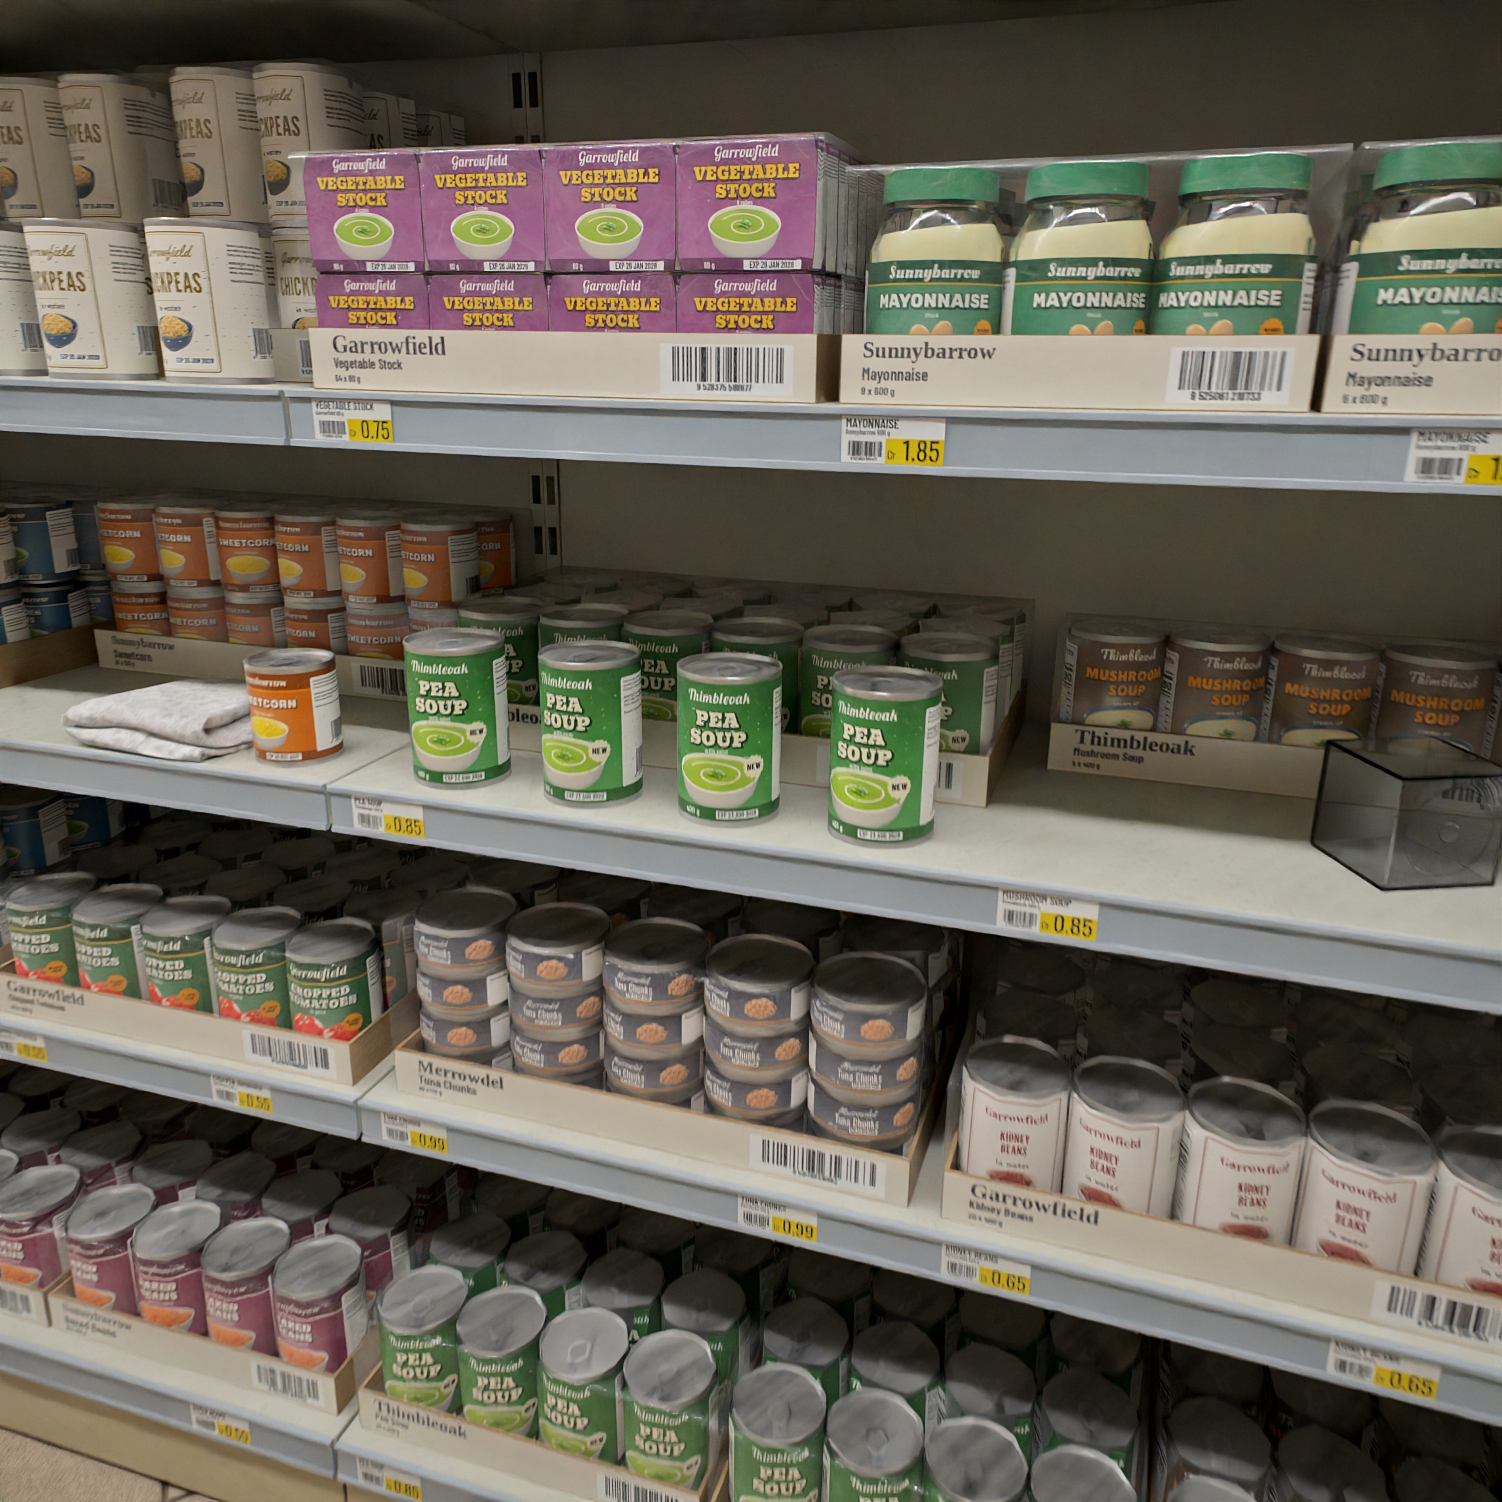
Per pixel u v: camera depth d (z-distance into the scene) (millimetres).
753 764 849
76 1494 1153
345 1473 1057
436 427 817
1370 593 1001
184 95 939
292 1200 1175
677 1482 974
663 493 1172
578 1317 1037
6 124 1002
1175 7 929
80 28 1049
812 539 1137
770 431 745
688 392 768
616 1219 1158
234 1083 1063
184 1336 1110
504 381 807
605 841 870
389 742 1036
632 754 897
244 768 968
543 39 1040
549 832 883
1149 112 953
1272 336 665
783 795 923
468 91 1120
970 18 959
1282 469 661
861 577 1133
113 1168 1234
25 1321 1178
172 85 947
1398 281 645
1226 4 919
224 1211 1174
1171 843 842
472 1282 1090
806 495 1127
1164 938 758
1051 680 1104
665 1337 1018
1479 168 626
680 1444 962
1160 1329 839
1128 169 683
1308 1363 811
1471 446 630
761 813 864
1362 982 728
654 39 1033
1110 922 766
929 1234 875
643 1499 978
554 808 892
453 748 915
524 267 784
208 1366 1111
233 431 870
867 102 1015
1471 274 633
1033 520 1069
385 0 934
